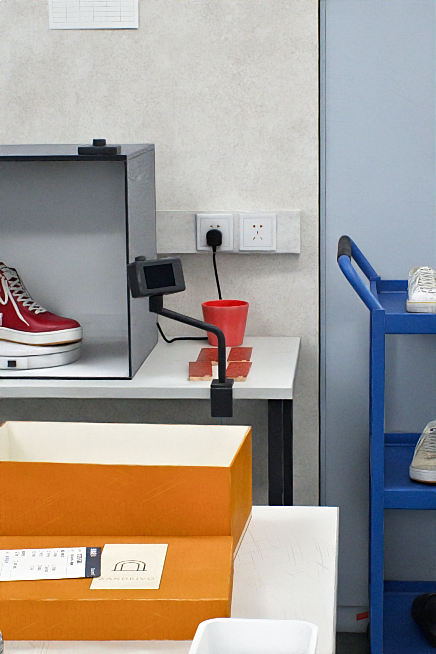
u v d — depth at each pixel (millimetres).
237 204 3603
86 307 3566
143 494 1807
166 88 3571
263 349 3463
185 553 1720
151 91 3575
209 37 3543
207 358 3302
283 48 3533
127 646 1567
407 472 3372
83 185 3518
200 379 3124
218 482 1792
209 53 3549
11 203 3539
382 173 3582
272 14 3522
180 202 3613
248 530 1952
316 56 3530
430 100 3545
